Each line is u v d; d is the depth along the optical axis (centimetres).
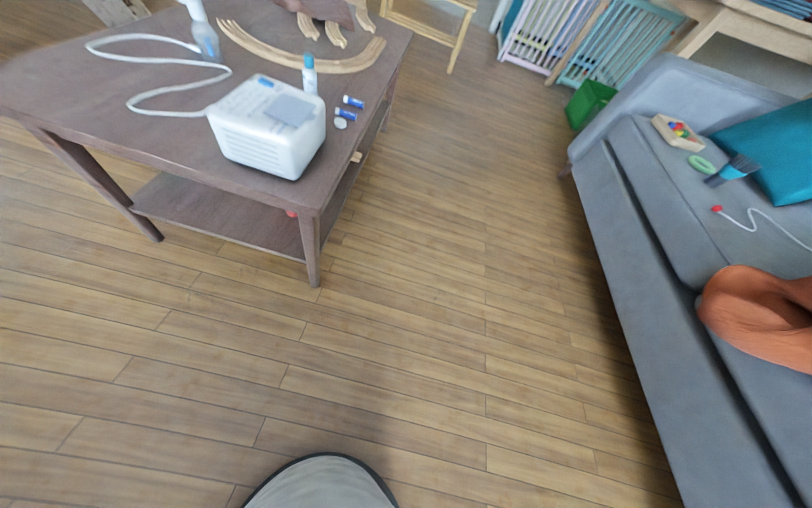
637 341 79.4
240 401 60.4
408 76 172.7
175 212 65.2
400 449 63.0
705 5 111.1
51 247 68.1
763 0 107.2
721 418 59.4
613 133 112.5
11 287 62.0
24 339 57.8
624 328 84.1
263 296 73.9
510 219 120.0
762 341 48.8
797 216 85.7
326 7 90.0
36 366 56.0
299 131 40.1
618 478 72.3
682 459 63.4
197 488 52.0
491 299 93.1
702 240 70.8
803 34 105.2
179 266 72.8
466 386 74.7
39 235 68.9
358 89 67.5
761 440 55.2
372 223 98.1
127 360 59.6
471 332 84.1
